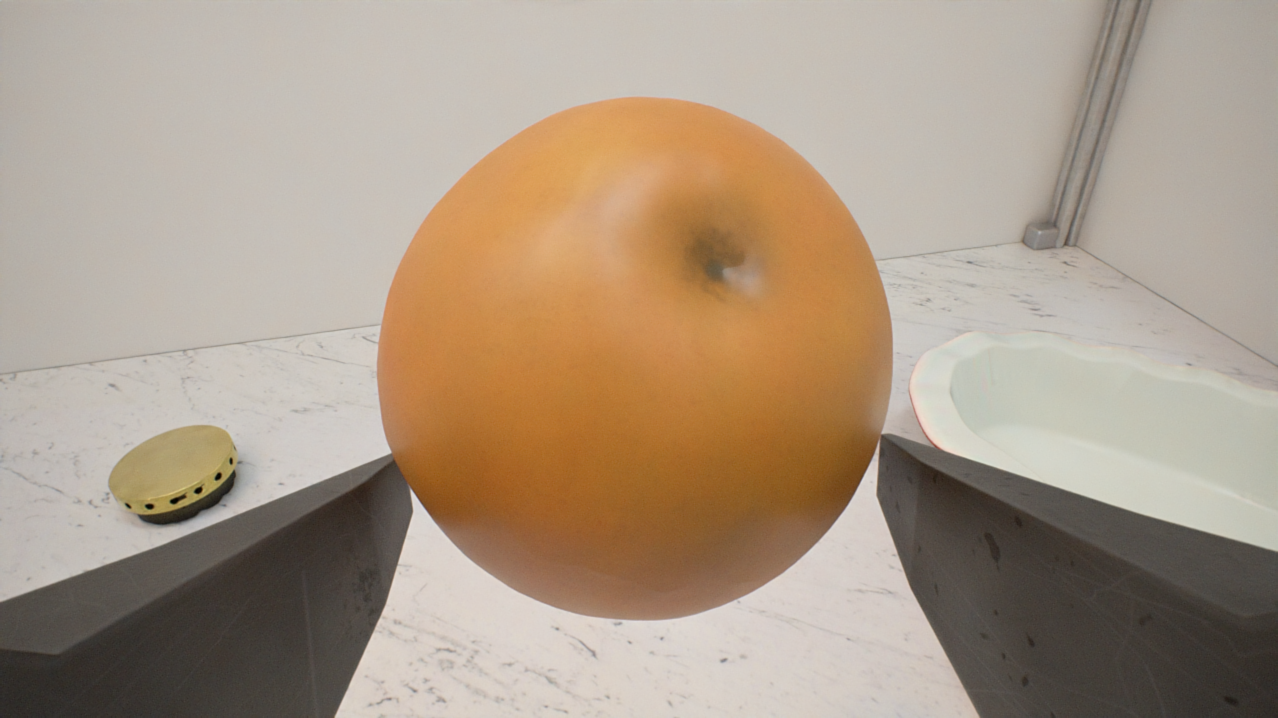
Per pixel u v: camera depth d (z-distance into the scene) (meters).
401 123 0.495
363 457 0.439
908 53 0.531
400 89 0.484
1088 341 0.503
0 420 0.491
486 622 0.335
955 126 0.569
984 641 0.078
